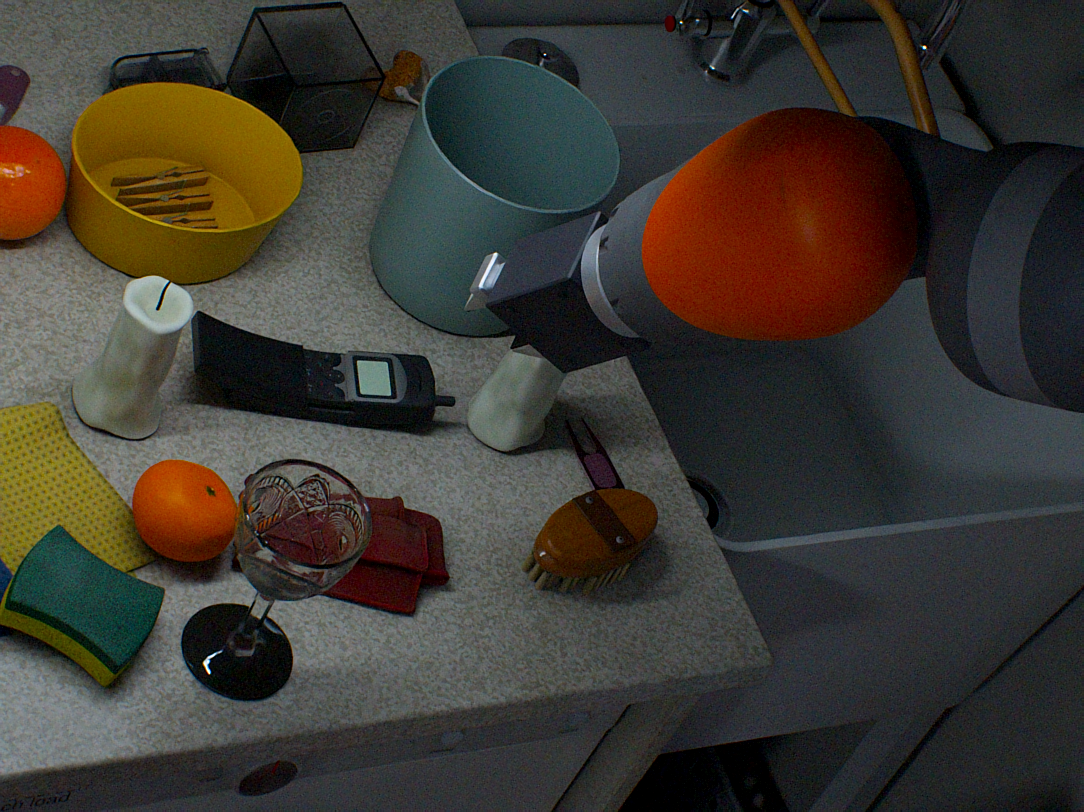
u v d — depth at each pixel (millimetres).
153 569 1896
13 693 1798
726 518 2614
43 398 1952
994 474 2584
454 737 2079
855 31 2613
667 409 2675
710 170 1634
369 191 2191
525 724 2116
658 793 2959
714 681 2028
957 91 2666
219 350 1983
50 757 1779
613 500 2025
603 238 1731
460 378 2103
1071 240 1466
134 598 1839
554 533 1986
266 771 1973
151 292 1897
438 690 1919
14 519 1879
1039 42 2564
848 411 2751
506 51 2412
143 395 1926
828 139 1602
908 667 2485
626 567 2028
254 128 2104
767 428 2708
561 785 2236
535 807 2251
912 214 1650
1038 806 2643
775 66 2539
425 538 1971
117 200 2075
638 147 2448
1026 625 2499
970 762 2723
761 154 1603
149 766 1816
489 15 2436
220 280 2078
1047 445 2526
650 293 1695
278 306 2083
